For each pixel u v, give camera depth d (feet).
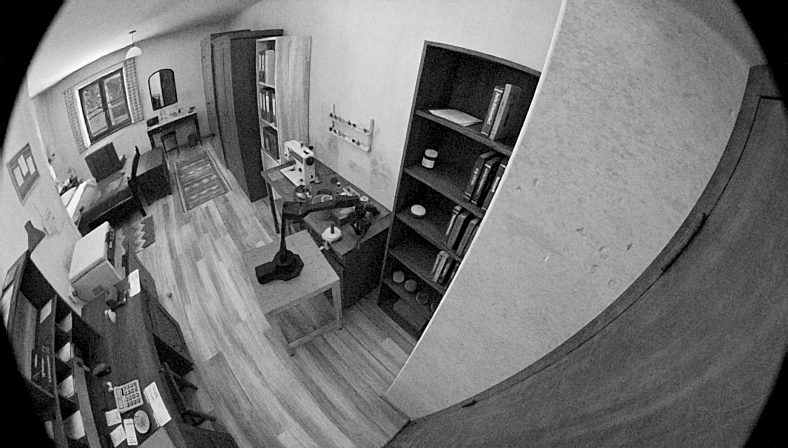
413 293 5.565
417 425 3.411
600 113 0.690
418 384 3.069
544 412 0.821
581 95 0.713
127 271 3.375
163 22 4.186
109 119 6.448
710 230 0.352
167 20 4.181
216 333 4.961
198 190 8.918
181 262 6.146
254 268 4.240
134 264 4.005
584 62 0.634
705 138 0.365
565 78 0.725
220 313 5.402
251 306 5.834
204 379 3.987
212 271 6.276
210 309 5.383
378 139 5.235
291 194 5.790
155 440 1.301
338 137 5.903
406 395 3.683
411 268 4.760
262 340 5.231
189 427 2.013
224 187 9.376
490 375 1.884
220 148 10.070
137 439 1.148
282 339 4.484
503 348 1.637
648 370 0.400
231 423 3.485
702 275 0.340
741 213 0.199
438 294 5.648
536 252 1.176
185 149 11.688
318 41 5.019
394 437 4.140
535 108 0.880
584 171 0.845
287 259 4.247
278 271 4.246
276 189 5.863
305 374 4.889
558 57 0.698
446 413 2.557
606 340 0.766
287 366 4.922
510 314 1.468
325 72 5.385
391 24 3.603
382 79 4.395
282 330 5.576
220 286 5.995
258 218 8.368
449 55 2.917
